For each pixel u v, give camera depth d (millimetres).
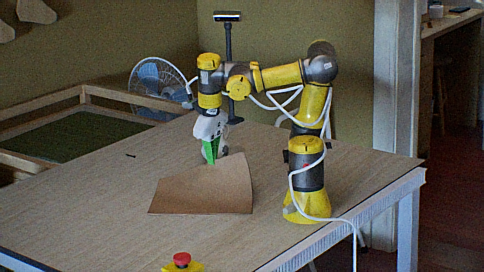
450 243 4072
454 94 5539
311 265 3737
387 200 2449
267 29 4091
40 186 2581
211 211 2363
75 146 3259
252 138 2893
